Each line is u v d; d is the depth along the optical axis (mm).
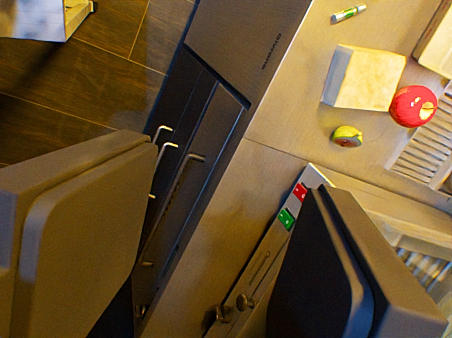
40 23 568
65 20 600
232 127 707
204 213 676
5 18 553
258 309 712
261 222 724
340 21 567
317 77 603
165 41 1412
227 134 719
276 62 587
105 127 1512
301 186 645
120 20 1336
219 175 661
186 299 772
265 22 709
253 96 662
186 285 752
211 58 958
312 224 55
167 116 1212
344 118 657
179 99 1135
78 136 1500
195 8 1384
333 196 58
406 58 631
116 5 1309
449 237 632
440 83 676
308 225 58
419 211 704
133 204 63
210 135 801
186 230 768
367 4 565
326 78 608
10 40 1275
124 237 63
